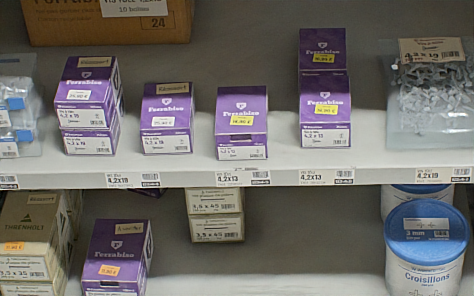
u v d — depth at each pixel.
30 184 1.331
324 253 1.594
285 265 1.581
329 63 1.370
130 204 1.690
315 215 1.651
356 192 1.682
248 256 1.598
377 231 1.620
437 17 1.500
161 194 1.689
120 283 1.502
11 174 1.321
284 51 1.463
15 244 1.478
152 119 1.310
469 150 1.303
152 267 1.593
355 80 1.411
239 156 1.307
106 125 1.295
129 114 1.386
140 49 1.484
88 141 1.314
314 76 1.353
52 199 1.537
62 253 1.550
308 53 1.387
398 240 1.458
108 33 1.479
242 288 1.554
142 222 1.578
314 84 1.341
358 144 1.321
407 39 1.384
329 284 1.551
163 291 1.558
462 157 1.295
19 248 1.472
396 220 1.485
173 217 1.664
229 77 1.429
